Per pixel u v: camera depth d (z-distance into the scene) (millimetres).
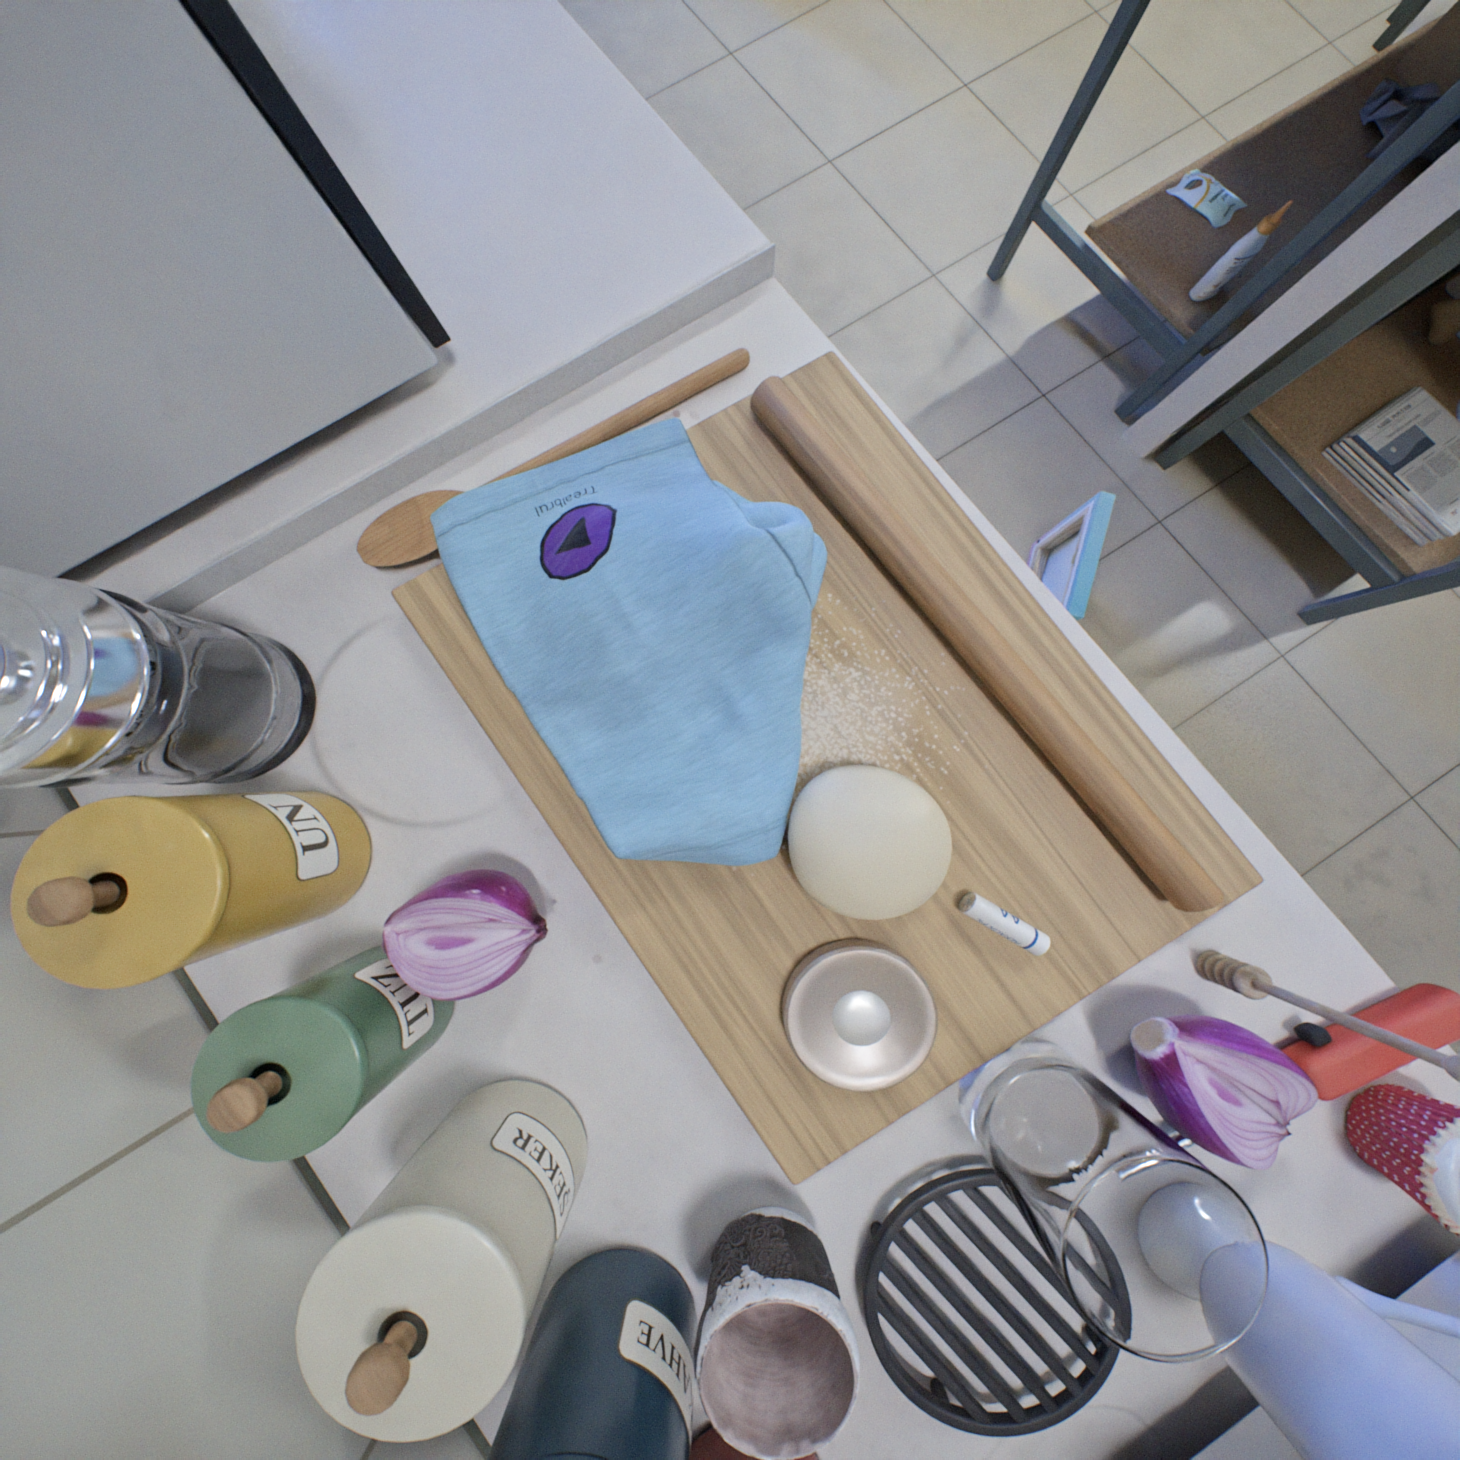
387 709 306
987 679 278
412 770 303
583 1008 288
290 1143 210
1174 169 1329
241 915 220
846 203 1316
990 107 1347
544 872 296
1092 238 1097
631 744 280
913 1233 277
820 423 309
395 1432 187
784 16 1376
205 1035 282
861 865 238
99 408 225
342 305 241
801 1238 249
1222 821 300
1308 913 295
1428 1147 247
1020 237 1191
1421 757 1167
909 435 326
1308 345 906
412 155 324
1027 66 1361
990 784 287
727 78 1355
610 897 279
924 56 1364
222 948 224
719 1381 224
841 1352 227
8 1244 189
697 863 282
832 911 279
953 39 1369
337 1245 194
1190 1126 237
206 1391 205
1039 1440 266
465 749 304
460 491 312
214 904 207
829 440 284
